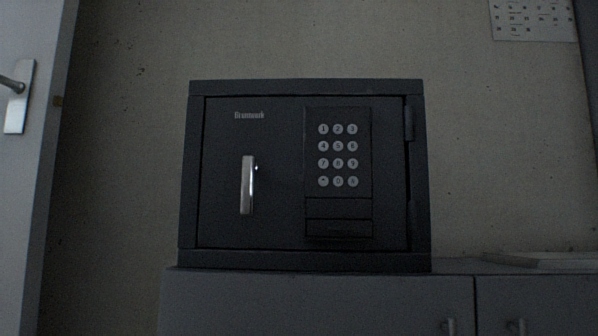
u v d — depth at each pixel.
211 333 0.547
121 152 1.006
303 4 1.055
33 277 0.611
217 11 1.066
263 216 0.595
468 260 0.816
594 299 0.525
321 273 0.575
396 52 1.014
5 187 0.624
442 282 0.542
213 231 0.595
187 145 0.621
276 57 1.030
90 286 0.946
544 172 0.935
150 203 0.976
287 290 0.552
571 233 0.905
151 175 0.990
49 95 0.650
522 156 0.946
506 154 0.949
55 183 1.001
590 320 0.520
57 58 0.669
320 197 0.582
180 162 0.992
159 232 0.961
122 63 1.054
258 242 0.589
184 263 0.587
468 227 0.922
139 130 1.014
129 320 0.926
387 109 0.615
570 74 0.977
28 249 0.601
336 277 0.552
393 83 0.621
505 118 0.966
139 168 0.995
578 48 0.989
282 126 0.620
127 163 0.999
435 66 1.001
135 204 0.978
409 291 0.542
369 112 0.602
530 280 0.535
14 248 0.602
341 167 0.587
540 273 0.557
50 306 0.942
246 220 0.596
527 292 0.532
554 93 0.970
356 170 0.586
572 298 0.527
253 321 0.547
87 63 1.060
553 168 0.936
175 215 0.967
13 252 0.601
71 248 0.966
